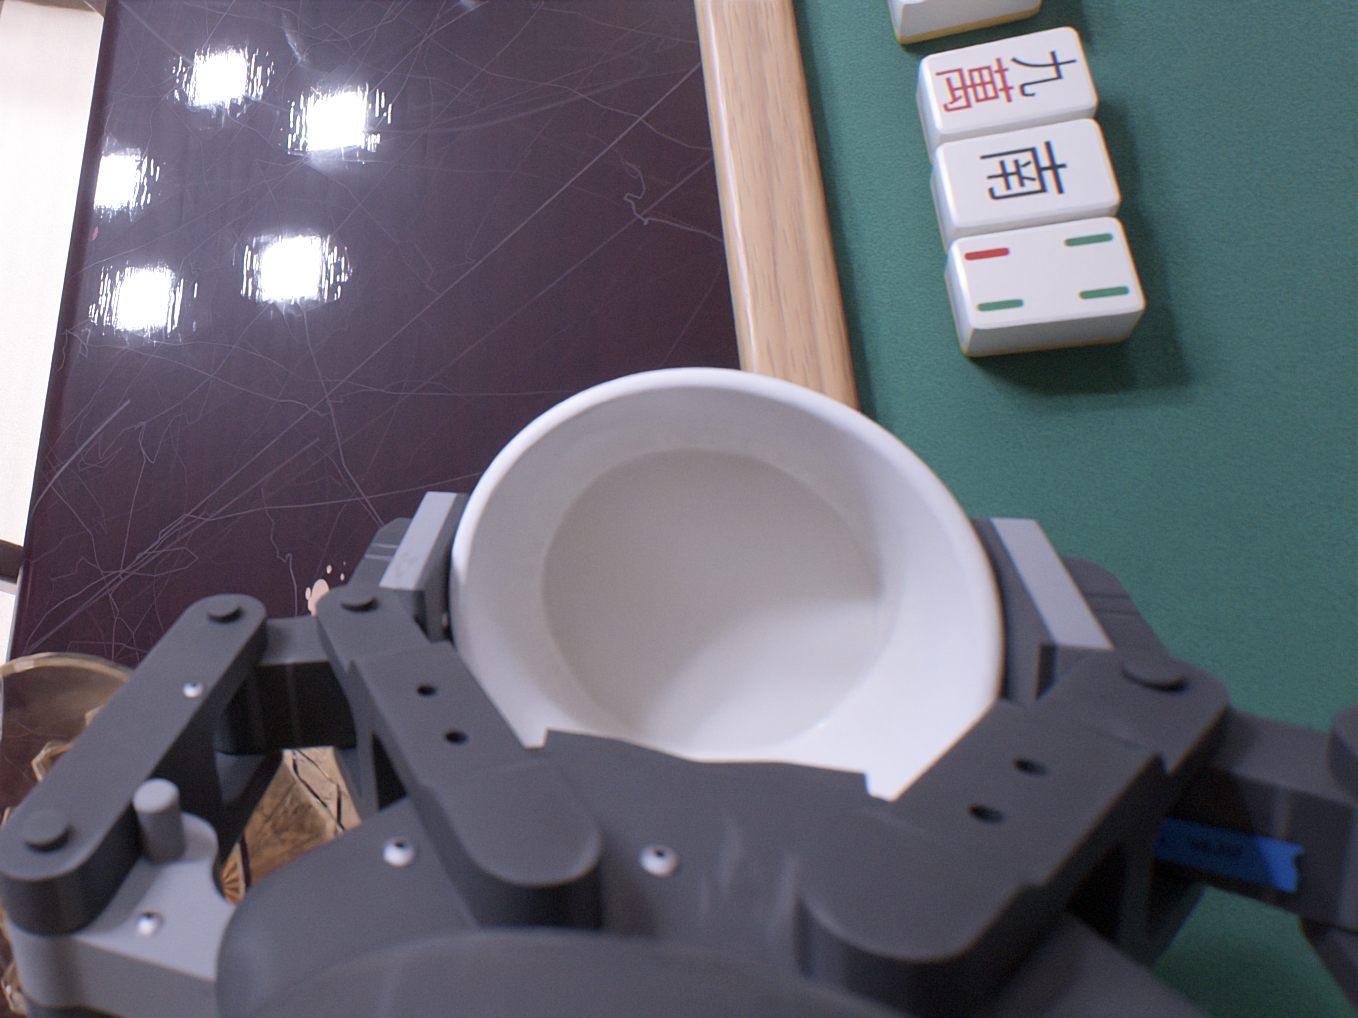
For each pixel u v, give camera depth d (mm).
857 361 227
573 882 91
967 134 219
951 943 80
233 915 106
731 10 258
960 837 93
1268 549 186
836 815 105
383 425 285
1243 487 190
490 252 289
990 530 150
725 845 103
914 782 99
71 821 119
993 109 217
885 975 81
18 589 327
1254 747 111
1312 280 196
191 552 299
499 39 312
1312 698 177
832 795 107
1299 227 200
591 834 96
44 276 1169
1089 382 206
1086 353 208
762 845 103
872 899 85
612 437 173
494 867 94
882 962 80
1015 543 146
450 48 319
